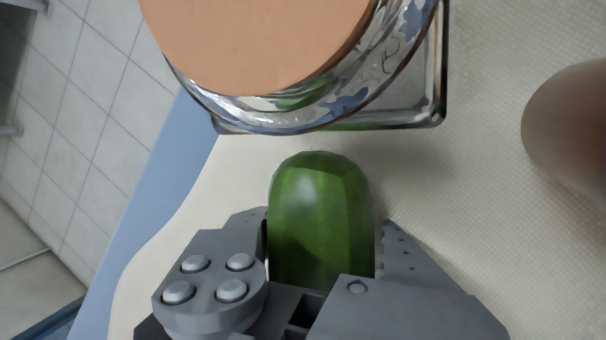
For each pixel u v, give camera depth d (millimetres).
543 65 98
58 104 1541
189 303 54
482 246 116
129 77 1334
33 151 1698
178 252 175
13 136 1738
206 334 53
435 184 117
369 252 103
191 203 164
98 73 1397
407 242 100
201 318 51
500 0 98
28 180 1773
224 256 70
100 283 210
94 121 1471
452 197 116
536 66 99
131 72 1324
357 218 96
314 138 131
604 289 104
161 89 1284
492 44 102
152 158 169
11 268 1651
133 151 1417
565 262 107
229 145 147
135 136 1393
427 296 59
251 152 144
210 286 59
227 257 70
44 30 1468
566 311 110
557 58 96
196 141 155
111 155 1476
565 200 103
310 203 93
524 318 116
